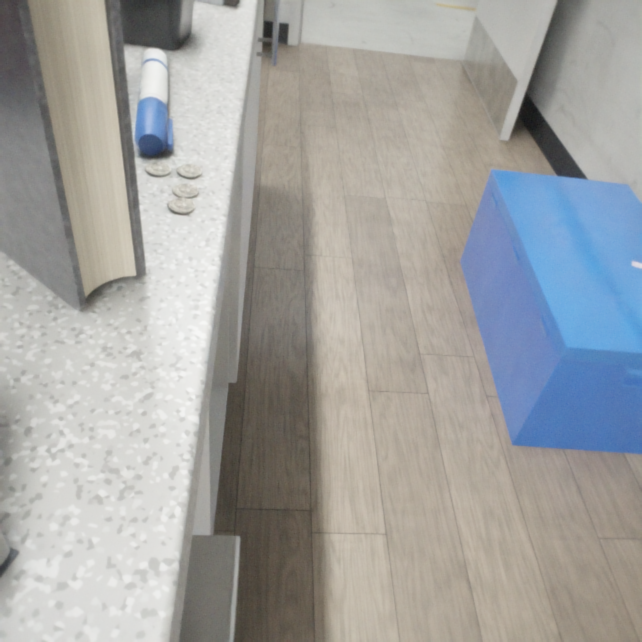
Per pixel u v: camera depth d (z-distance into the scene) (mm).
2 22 183
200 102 422
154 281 277
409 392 1493
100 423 216
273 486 1253
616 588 1181
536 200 1609
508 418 1442
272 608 1073
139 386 231
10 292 260
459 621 1096
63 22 194
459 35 3729
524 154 2584
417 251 1948
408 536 1207
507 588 1153
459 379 1547
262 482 1256
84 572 178
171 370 239
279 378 1474
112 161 233
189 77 452
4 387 223
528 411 1336
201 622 285
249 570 1117
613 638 1108
